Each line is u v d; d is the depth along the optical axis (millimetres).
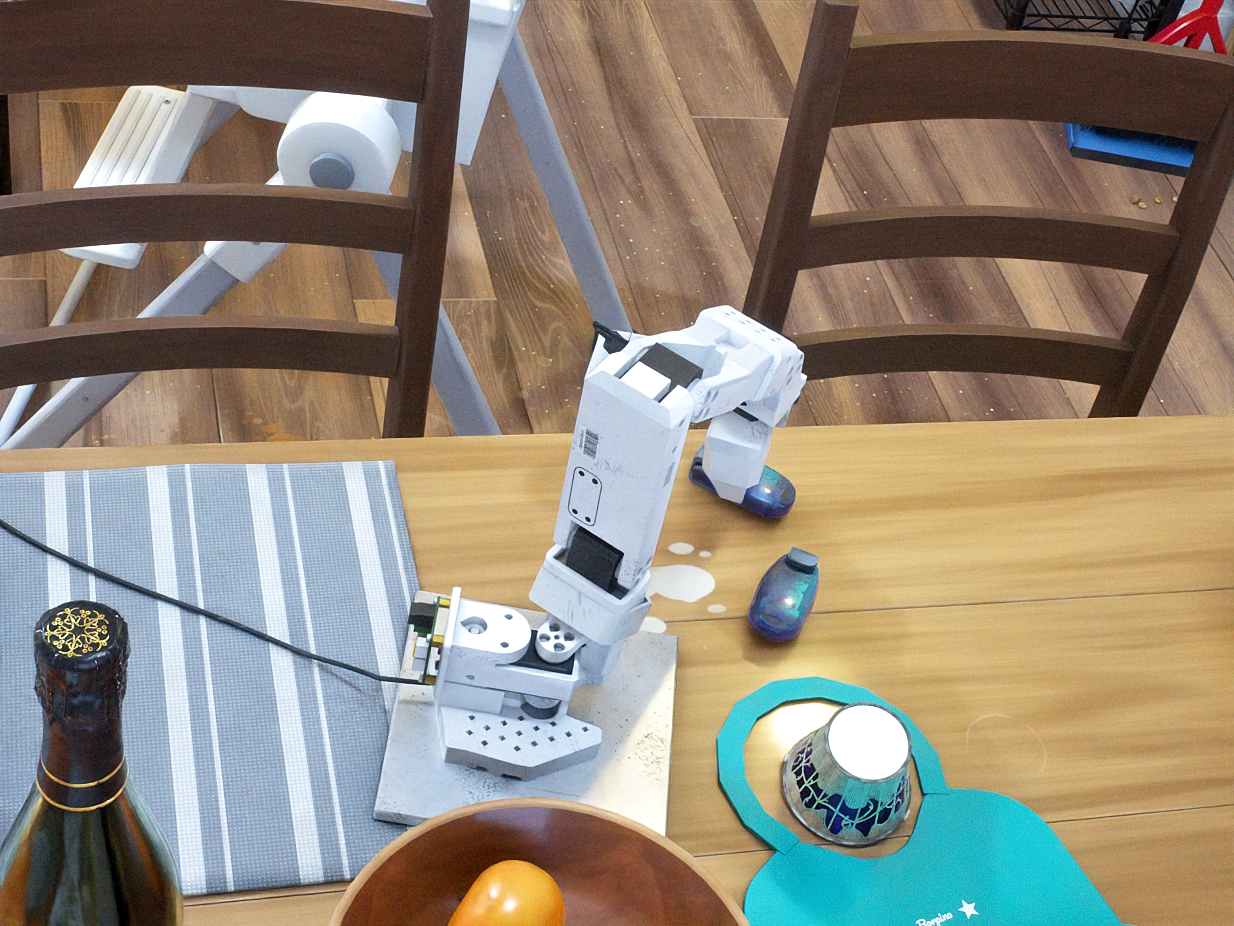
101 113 2655
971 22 3269
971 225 1600
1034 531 1333
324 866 1041
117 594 1143
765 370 1058
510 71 2222
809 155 1492
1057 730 1211
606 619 1056
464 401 1925
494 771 1090
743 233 2742
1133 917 1122
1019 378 2634
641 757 1119
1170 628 1293
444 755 1088
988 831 1143
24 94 2652
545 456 1293
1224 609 1315
